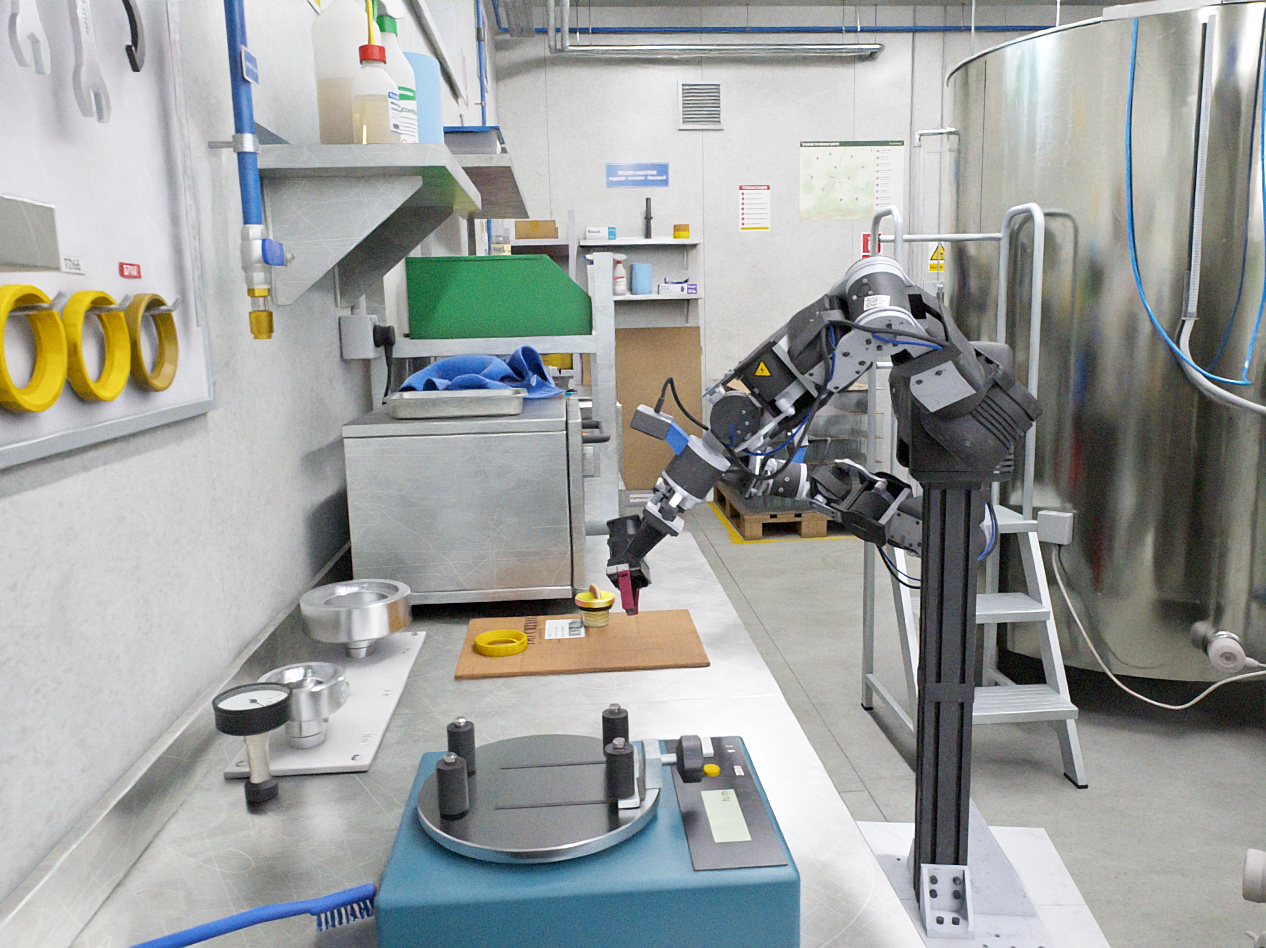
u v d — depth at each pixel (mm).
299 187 1261
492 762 734
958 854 1308
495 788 694
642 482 6594
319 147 1182
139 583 854
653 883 605
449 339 1791
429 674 1136
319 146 1182
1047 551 3005
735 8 6228
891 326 910
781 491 1488
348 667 1143
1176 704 3155
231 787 872
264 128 1221
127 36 842
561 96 6237
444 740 958
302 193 1263
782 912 612
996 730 2995
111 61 810
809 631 3955
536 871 618
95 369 763
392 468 1326
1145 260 2727
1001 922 1292
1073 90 2773
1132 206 2722
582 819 648
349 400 1700
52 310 639
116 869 723
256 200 1067
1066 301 2865
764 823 667
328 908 658
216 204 1079
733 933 612
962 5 6278
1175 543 2813
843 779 2707
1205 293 2688
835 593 4472
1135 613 2882
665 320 6516
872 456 3037
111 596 802
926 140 6451
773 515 5612
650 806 664
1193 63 2608
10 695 654
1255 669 2847
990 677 3178
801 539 5532
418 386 1630
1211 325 2697
